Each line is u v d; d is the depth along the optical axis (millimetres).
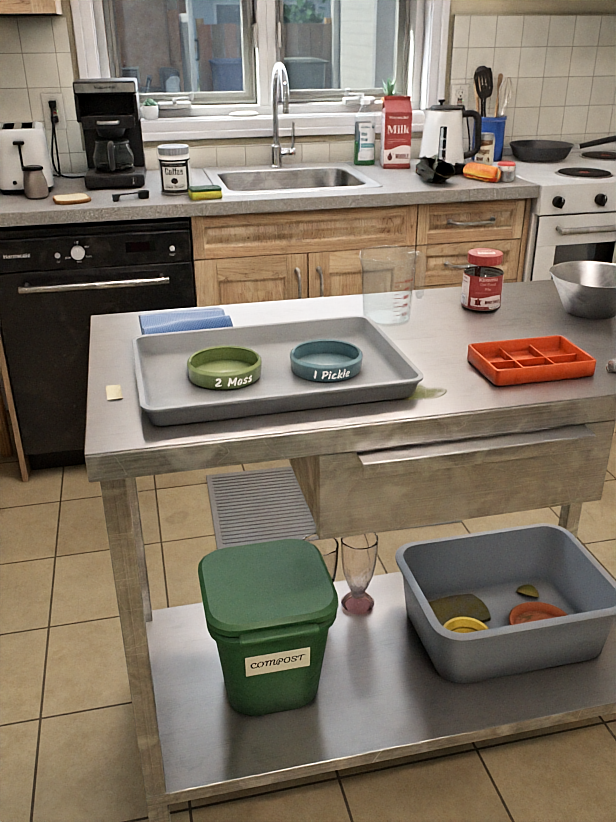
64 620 2059
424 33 2972
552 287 1648
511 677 1610
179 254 2450
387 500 1177
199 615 1780
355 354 1268
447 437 1145
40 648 1968
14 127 2480
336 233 2561
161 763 1339
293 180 2905
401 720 1512
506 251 2725
